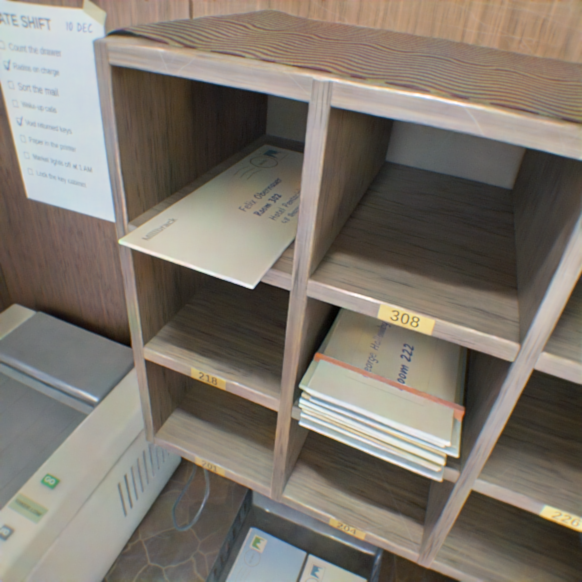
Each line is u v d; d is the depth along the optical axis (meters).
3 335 0.798
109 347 0.792
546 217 0.285
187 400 0.512
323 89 0.236
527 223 0.340
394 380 0.344
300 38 0.333
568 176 0.257
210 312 0.451
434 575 0.786
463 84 0.248
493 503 0.443
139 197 0.342
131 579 0.738
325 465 0.462
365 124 0.340
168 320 0.434
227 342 0.419
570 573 0.394
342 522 0.417
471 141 0.457
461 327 0.274
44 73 0.628
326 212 0.297
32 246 0.828
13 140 0.716
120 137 0.306
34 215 0.784
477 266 0.332
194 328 0.430
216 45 0.277
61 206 0.745
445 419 0.319
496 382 0.299
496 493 0.327
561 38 0.394
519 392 0.278
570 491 0.324
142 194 0.345
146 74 0.313
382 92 0.227
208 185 0.399
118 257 0.753
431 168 0.484
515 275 0.327
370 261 0.325
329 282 0.299
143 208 0.351
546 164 0.326
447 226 0.381
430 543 0.382
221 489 0.882
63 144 0.678
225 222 0.347
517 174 0.453
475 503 0.442
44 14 0.582
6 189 0.780
